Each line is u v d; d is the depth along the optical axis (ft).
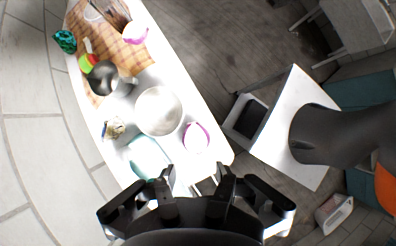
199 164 1.257
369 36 1.380
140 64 1.269
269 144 1.399
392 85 1.201
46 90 1.113
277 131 1.392
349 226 2.686
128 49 1.274
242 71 4.050
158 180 0.397
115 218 0.243
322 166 1.358
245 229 0.188
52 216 0.613
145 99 1.110
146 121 1.138
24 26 0.882
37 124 0.876
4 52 0.609
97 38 1.292
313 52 3.886
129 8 1.273
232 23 4.037
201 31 4.092
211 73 4.097
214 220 0.202
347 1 1.434
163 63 1.261
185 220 0.231
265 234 0.194
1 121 0.521
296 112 1.360
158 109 1.211
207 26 4.079
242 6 4.004
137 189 0.344
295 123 1.310
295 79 1.371
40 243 0.400
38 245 0.378
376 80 1.605
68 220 0.715
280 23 3.941
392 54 1.268
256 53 4.016
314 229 3.922
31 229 0.407
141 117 1.104
